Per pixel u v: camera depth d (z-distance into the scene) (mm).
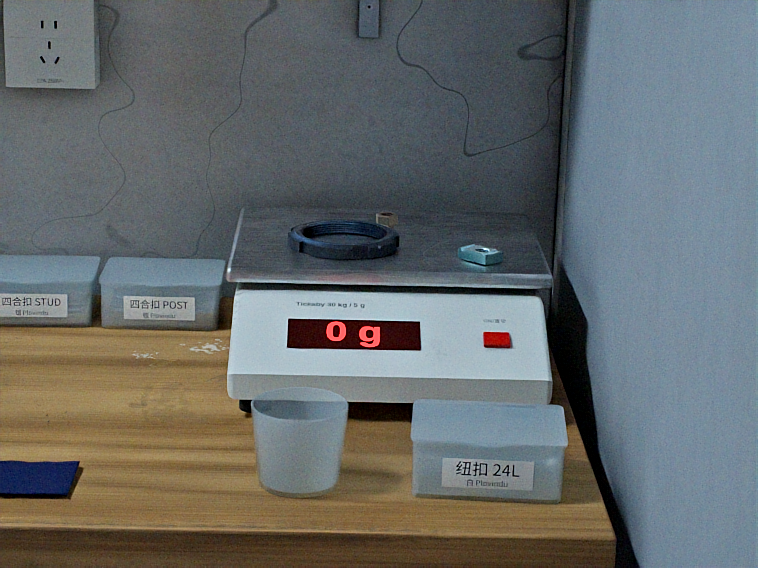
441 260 1499
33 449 1321
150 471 1286
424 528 1203
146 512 1215
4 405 1409
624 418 1300
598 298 1443
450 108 1698
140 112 1694
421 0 1667
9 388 1448
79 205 1720
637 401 1246
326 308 1445
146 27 1670
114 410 1406
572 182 1621
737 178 948
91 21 1634
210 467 1297
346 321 1433
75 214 1722
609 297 1385
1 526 1189
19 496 1235
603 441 1399
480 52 1683
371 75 1687
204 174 1713
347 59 1682
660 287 1167
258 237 1555
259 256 1495
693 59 1074
